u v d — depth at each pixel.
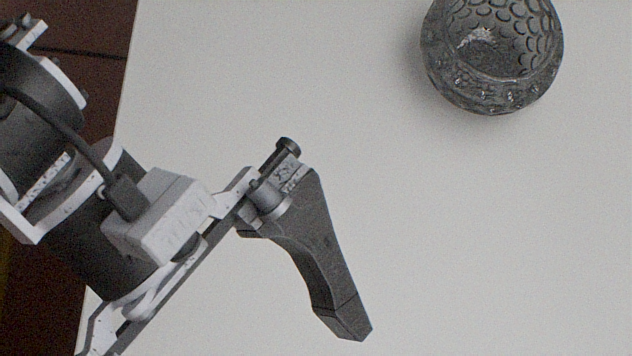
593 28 0.988
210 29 0.989
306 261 0.672
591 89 0.978
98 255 0.616
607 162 0.967
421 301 0.947
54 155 0.614
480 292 0.948
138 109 0.977
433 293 0.948
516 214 0.959
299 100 0.977
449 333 0.942
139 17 0.992
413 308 0.946
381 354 0.939
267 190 0.639
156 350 0.941
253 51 0.985
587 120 0.973
